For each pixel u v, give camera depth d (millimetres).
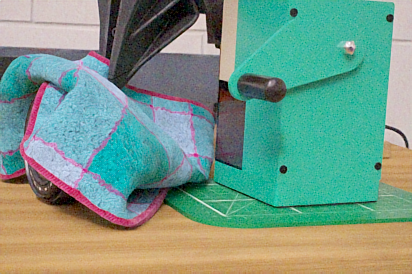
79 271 417
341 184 560
